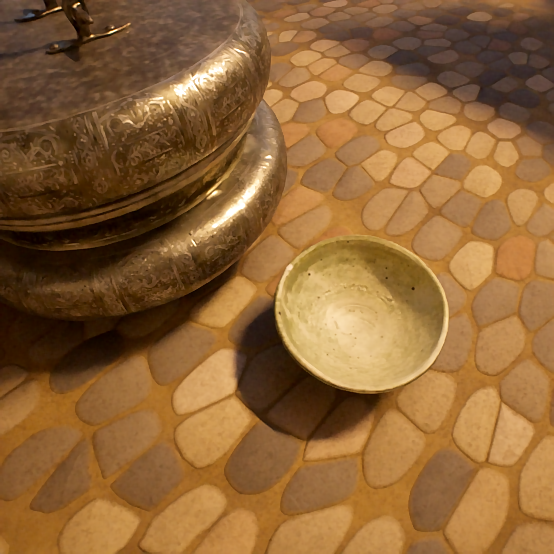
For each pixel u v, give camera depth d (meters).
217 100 0.247
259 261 0.425
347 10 0.852
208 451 0.312
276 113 0.588
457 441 0.315
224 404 0.336
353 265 0.370
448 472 0.300
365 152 0.534
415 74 0.672
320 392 0.342
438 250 0.435
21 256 0.294
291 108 0.597
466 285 0.408
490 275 0.415
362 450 0.313
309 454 0.311
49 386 0.340
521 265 0.423
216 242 0.316
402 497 0.290
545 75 0.693
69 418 0.324
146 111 0.219
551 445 0.309
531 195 0.491
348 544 0.271
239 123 0.277
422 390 0.342
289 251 0.433
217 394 0.341
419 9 0.871
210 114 0.245
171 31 0.271
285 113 0.588
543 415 0.325
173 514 0.283
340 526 0.279
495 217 0.466
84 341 0.368
